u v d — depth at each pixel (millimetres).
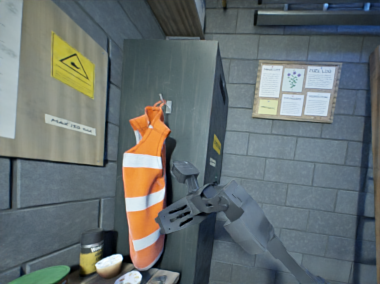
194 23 742
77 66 435
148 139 448
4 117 317
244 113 937
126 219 613
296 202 937
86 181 508
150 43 552
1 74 307
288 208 945
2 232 340
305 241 948
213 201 180
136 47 559
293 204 940
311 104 880
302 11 785
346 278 935
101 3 486
